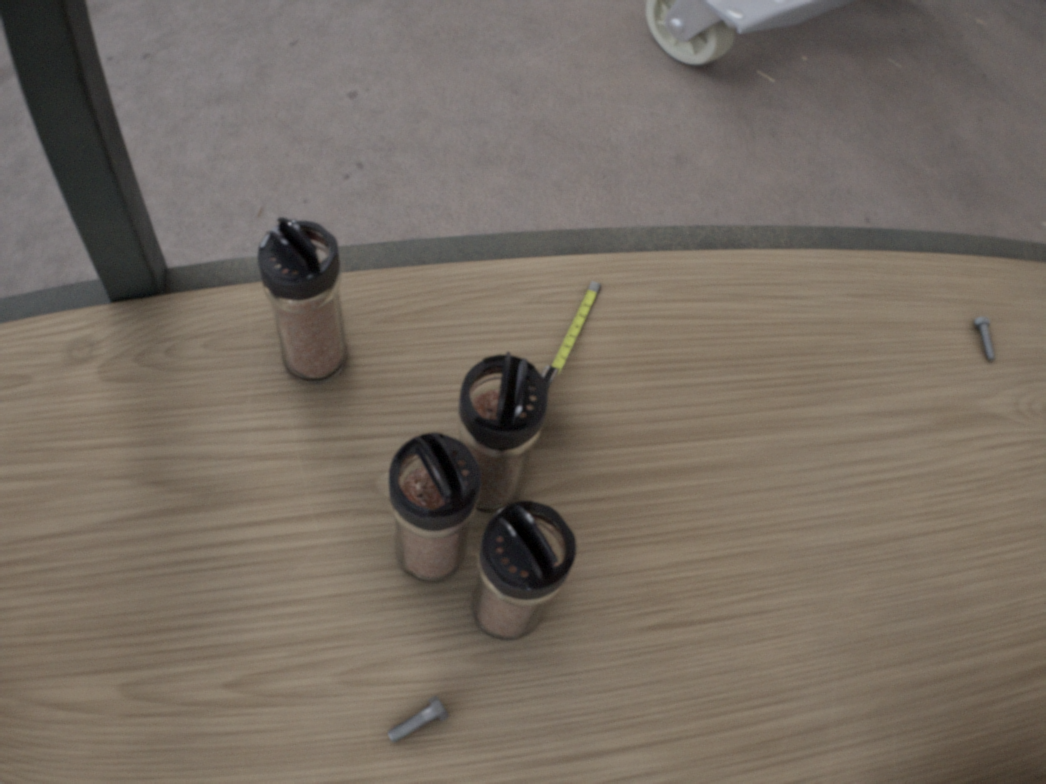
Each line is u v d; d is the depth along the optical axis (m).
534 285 0.634
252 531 0.558
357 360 0.604
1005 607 0.576
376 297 0.622
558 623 0.552
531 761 0.522
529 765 0.521
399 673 0.535
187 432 0.577
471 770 0.518
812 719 0.541
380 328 0.613
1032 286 0.685
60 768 0.496
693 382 0.616
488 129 0.961
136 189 0.546
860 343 0.641
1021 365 0.652
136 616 0.534
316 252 0.477
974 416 0.629
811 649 0.557
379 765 0.515
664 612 0.559
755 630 0.559
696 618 0.559
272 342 0.604
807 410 0.616
